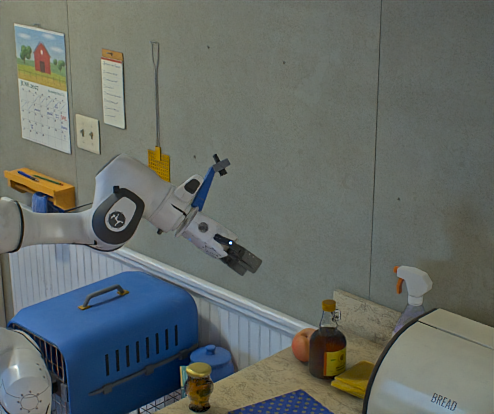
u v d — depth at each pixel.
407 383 2.249
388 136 2.490
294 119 2.693
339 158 2.618
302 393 2.421
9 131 3.681
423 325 2.352
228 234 2.070
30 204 3.704
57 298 3.015
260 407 2.363
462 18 2.262
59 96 3.402
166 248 3.209
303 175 2.721
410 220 2.508
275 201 2.819
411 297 2.442
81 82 3.304
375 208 2.576
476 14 2.235
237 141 2.865
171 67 2.980
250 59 2.750
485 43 2.237
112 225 2.009
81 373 2.800
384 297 2.629
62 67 3.350
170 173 3.104
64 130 3.430
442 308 2.506
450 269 2.459
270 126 2.760
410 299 2.446
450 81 2.326
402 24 2.378
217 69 2.848
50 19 3.338
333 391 2.432
